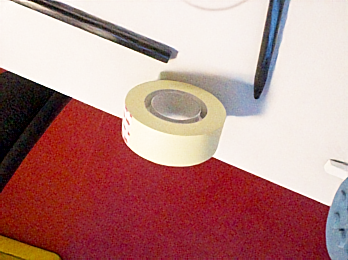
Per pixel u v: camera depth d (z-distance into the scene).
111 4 0.214
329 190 0.259
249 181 1.414
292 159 0.251
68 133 1.423
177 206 1.536
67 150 1.467
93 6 0.216
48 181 1.571
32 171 1.554
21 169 1.557
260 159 0.254
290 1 0.199
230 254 1.638
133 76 0.236
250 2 0.202
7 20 0.229
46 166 1.528
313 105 0.228
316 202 1.419
